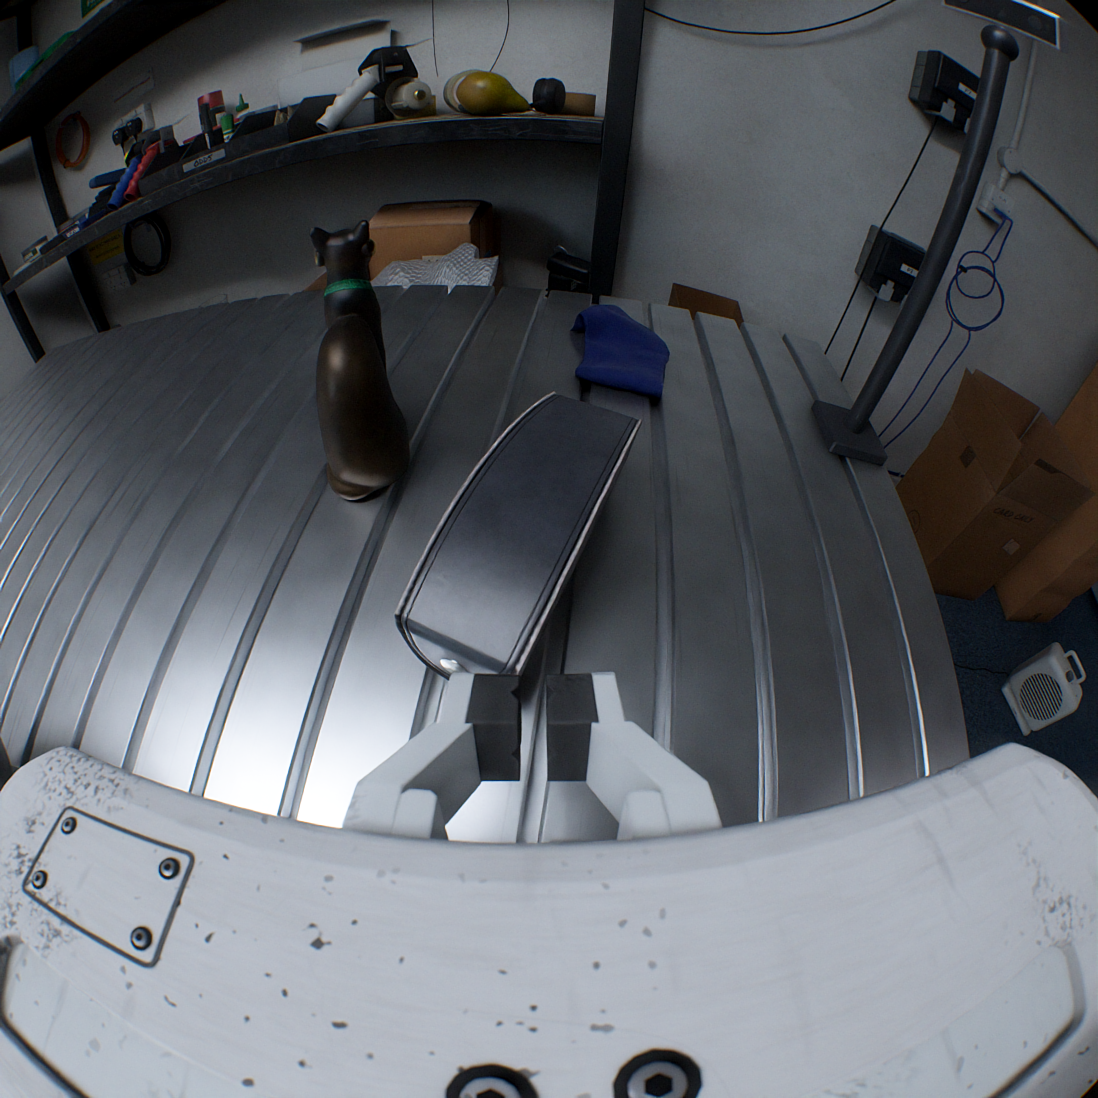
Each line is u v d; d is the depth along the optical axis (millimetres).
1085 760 699
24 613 205
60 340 931
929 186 537
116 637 211
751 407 347
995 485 749
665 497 291
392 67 438
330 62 498
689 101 576
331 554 250
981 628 1030
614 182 516
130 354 420
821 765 188
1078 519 727
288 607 229
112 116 443
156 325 465
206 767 181
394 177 784
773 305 932
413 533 260
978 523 838
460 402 330
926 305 214
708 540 265
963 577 1013
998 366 817
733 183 710
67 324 938
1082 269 432
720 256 864
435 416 339
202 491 276
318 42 450
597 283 662
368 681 209
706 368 398
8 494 277
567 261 839
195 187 493
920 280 206
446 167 765
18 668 181
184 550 247
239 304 468
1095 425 619
